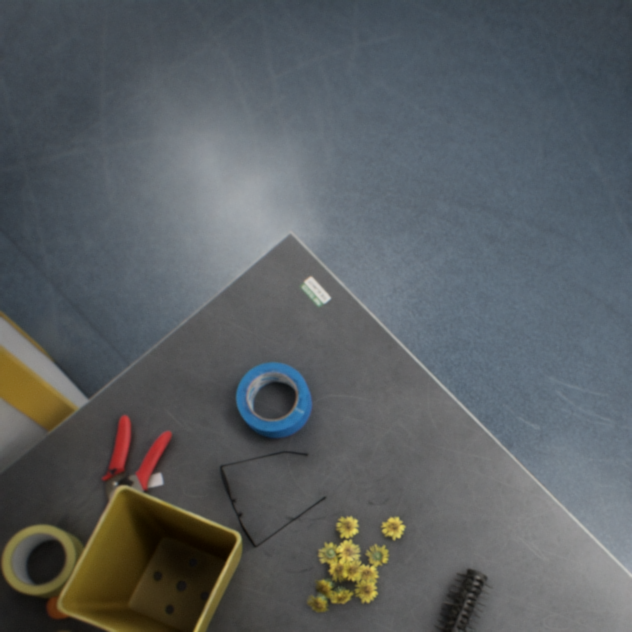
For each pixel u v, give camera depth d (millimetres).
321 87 2615
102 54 2629
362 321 1575
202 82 2615
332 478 1520
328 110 2601
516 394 2441
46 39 2636
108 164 2566
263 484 1518
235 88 2613
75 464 1524
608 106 2605
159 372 1556
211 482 1518
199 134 2585
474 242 2526
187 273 2505
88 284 2497
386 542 1499
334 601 1466
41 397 1536
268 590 1483
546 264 2514
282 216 2539
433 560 1493
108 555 1386
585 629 1472
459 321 2481
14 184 2552
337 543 1499
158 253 2516
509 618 1475
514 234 2531
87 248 2517
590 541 1500
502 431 2421
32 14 2650
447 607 1478
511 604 1480
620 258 2517
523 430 2421
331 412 1543
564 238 2529
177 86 2612
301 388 1511
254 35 2644
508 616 1476
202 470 1522
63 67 2620
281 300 1582
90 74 2617
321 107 2603
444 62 2631
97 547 1352
